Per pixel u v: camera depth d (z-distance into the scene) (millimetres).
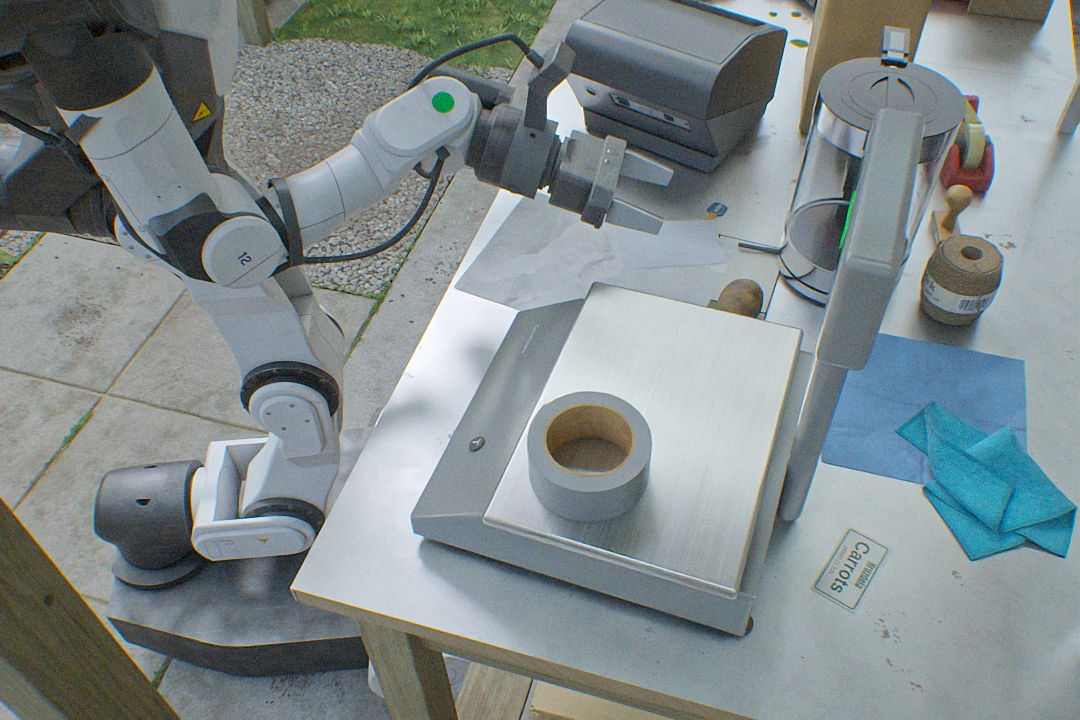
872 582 911
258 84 3096
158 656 1812
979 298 1077
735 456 883
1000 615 886
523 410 953
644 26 1250
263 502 1617
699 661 863
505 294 1178
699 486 862
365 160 1002
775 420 909
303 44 3252
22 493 2064
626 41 1232
